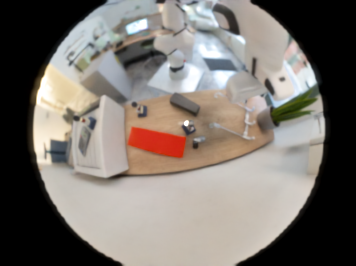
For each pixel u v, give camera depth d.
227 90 0.202
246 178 0.196
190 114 0.480
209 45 1.663
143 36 0.797
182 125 0.451
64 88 0.911
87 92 1.556
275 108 0.319
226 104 0.486
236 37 1.172
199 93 0.502
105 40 1.475
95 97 1.481
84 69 1.290
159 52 1.600
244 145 0.440
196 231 0.074
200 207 0.142
